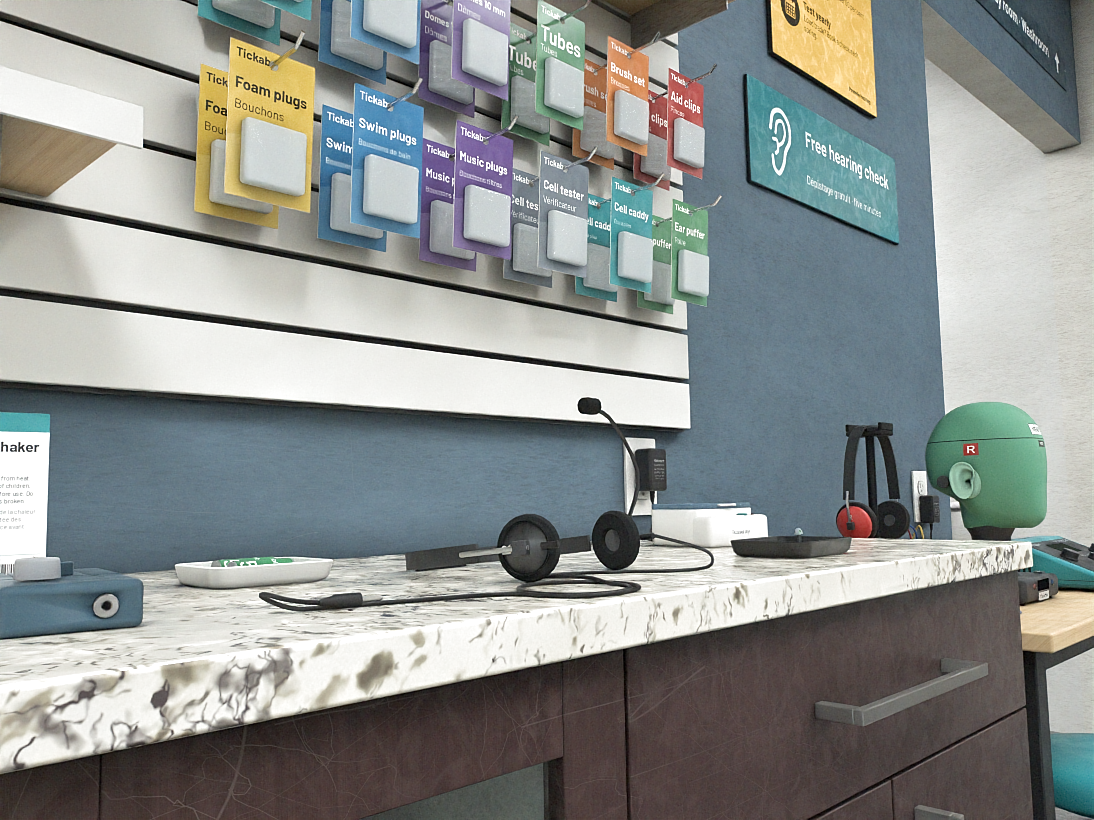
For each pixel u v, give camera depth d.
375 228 0.914
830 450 1.776
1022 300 3.392
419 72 1.046
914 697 0.752
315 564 0.686
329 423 0.983
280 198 0.840
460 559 0.678
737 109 1.628
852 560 0.813
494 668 0.465
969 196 3.548
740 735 0.641
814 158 1.802
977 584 0.976
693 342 1.476
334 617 0.476
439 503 1.081
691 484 1.442
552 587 0.615
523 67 1.164
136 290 0.823
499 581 0.667
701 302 1.311
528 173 1.152
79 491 0.799
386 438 1.034
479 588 0.617
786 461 1.654
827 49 1.873
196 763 0.368
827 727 0.728
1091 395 3.215
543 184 1.085
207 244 0.874
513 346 1.153
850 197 1.903
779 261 1.692
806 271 1.762
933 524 2.098
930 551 0.917
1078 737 1.617
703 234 1.317
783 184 1.706
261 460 0.923
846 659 0.758
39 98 0.586
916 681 0.851
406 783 0.439
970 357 3.514
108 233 0.809
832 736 0.732
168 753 0.361
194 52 0.879
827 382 1.788
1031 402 3.352
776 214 1.697
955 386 3.548
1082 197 3.268
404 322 1.034
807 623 0.718
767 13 1.724
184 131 0.866
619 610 0.537
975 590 0.971
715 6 1.270
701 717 0.611
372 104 0.914
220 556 0.885
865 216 1.947
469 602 0.534
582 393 1.239
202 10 0.864
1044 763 1.170
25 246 0.760
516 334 1.158
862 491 1.858
